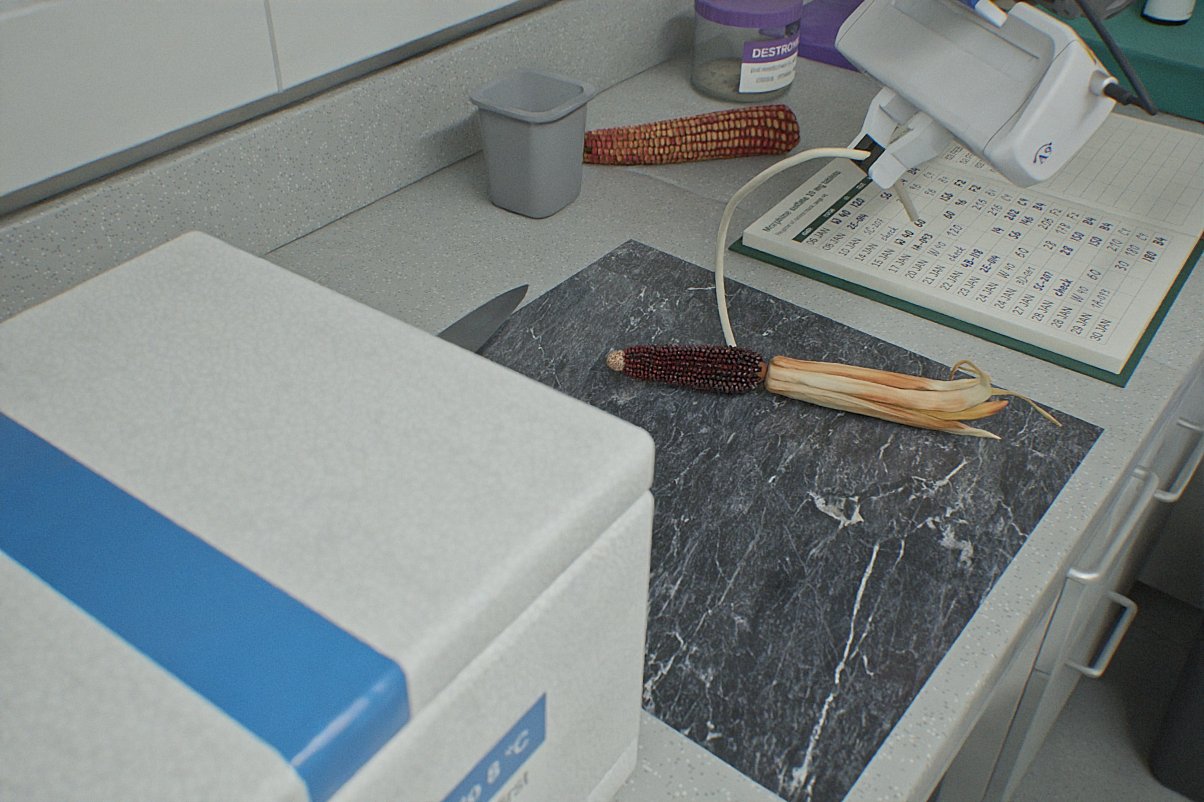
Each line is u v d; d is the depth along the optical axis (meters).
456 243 0.896
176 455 0.386
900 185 0.702
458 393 0.417
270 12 0.765
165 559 0.347
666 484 0.674
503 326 0.803
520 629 0.368
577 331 0.800
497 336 0.793
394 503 0.370
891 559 0.628
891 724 0.542
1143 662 1.750
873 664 0.570
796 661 0.571
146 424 0.399
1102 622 1.515
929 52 0.668
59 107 0.676
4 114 0.651
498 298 0.826
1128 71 0.554
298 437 0.395
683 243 0.902
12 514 0.362
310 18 0.794
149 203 0.776
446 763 0.358
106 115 0.701
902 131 1.047
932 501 0.666
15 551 0.349
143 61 0.707
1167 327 0.819
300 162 0.867
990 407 0.691
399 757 0.332
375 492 0.374
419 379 0.423
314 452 0.389
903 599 0.605
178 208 0.796
